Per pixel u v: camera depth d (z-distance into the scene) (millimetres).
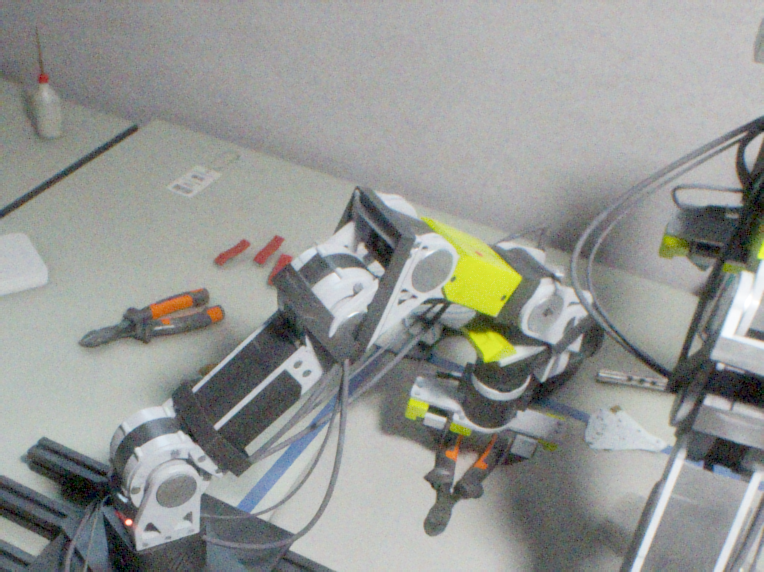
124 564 856
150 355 1163
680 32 1111
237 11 1406
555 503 1011
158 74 1558
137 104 1623
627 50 1155
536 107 1261
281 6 1363
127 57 1570
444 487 1004
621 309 1249
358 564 949
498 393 898
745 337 570
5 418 1082
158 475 766
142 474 767
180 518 810
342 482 1024
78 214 1373
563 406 1117
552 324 819
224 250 1320
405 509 1000
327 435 779
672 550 649
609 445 1068
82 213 1376
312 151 1495
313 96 1430
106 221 1363
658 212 1264
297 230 1359
